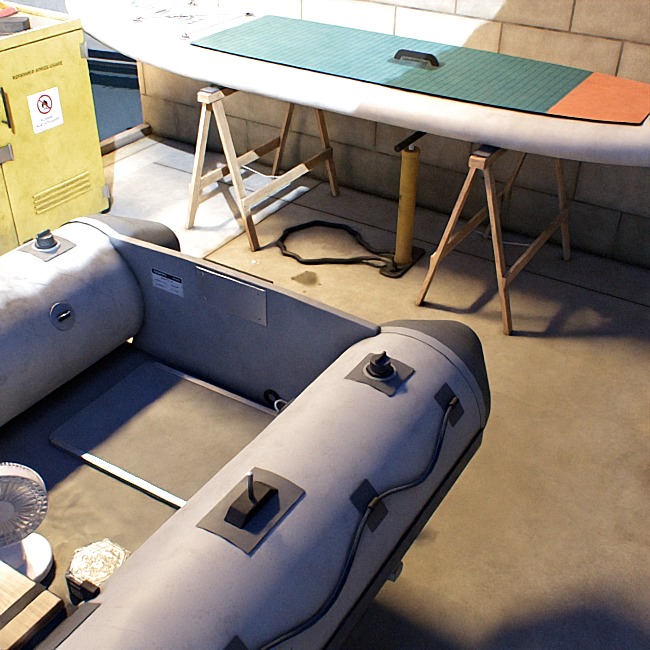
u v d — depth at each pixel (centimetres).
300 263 370.1
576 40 339.5
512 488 255.0
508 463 264.2
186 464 201.7
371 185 429.5
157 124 492.0
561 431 277.6
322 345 200.5
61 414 218.5
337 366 181.5
